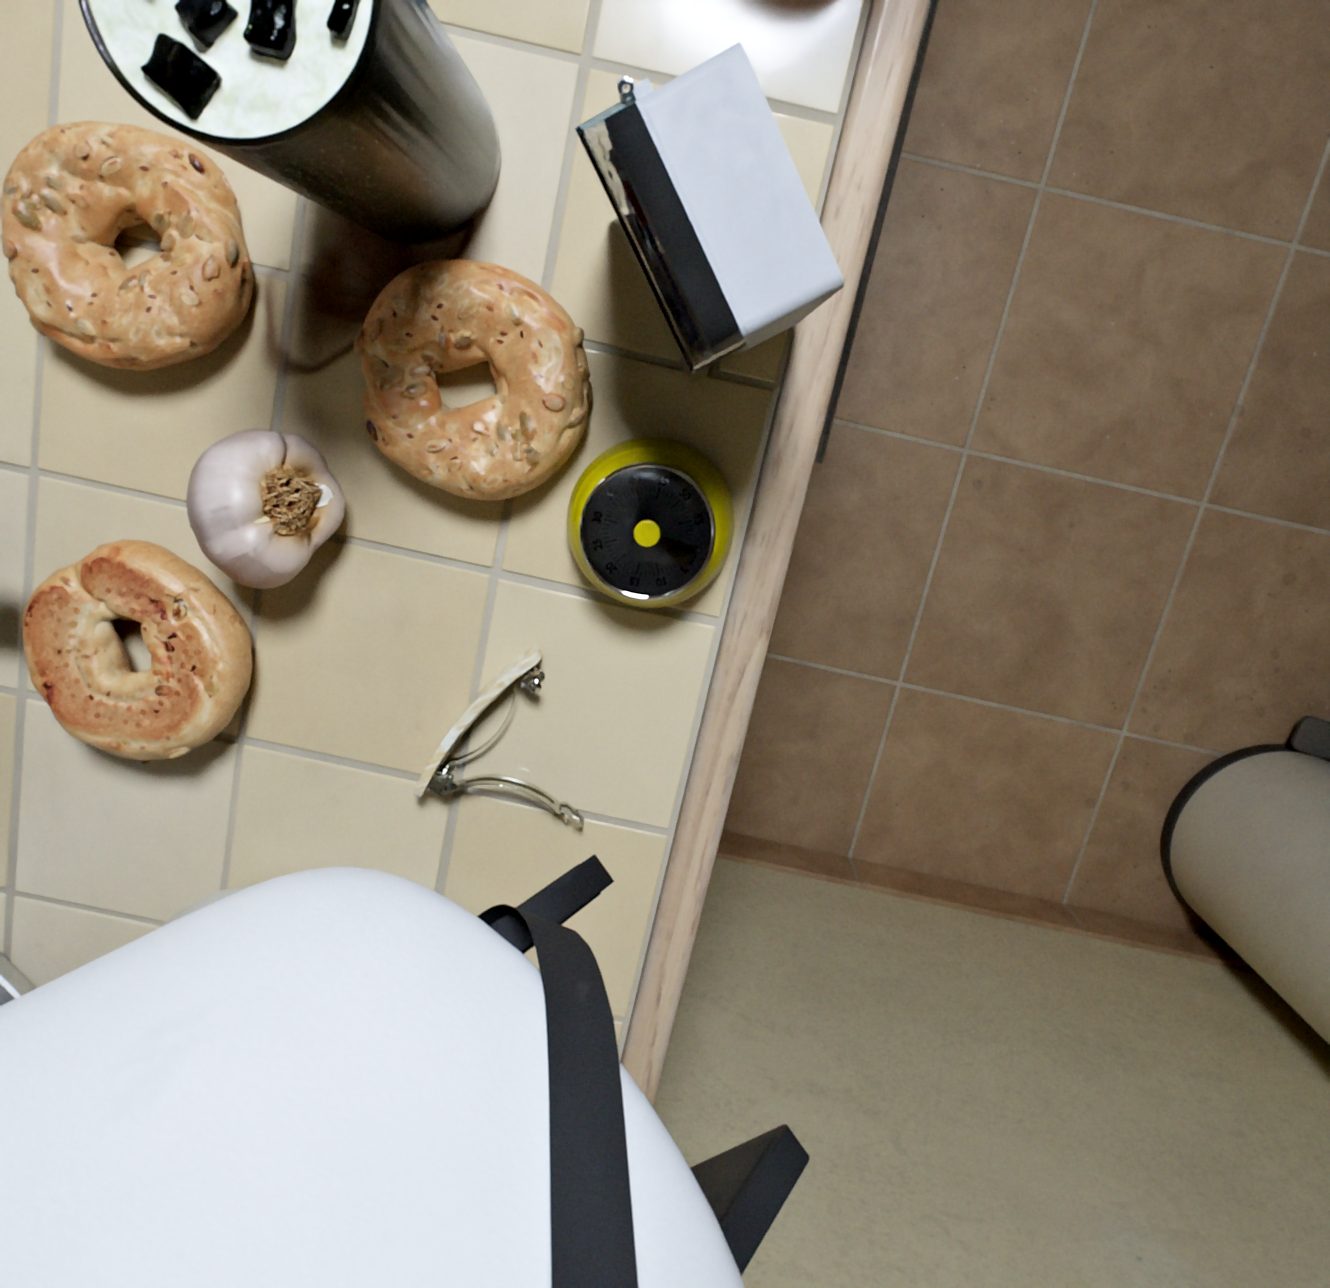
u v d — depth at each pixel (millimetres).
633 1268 66
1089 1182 866
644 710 418
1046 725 1361
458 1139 66
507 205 371
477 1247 62
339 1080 66
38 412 396
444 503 399
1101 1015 1152
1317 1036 1219
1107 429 1263
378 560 406
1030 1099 964
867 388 1259
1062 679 1345
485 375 386
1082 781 1380
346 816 434
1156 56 1158
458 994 76
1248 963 1237
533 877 439
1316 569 1299
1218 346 1235
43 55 363
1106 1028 1126
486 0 355
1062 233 1208
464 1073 70
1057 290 1224
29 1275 50
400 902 84
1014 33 1157
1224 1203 878
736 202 256
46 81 365
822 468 1285
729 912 1197
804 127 362
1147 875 1412
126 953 75
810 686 1357
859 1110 892
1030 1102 959
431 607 410
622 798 429
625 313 379
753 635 409
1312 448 1262
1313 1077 1122
